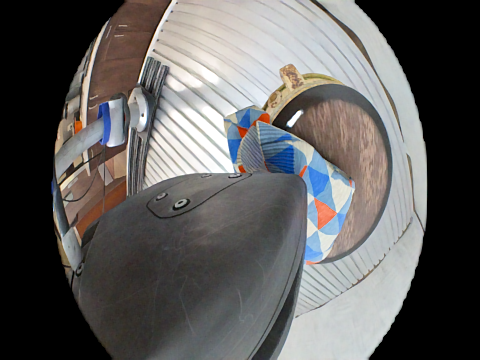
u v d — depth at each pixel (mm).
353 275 362
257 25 196
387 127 170
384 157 72
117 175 2118
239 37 218
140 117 314
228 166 347
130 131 384
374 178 83
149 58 259
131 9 298
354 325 248
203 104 303
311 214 92
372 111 65
